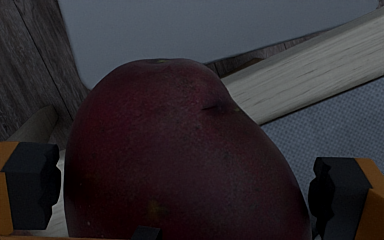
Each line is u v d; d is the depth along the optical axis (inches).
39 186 4.36
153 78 4.60
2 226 4.42
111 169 4.39
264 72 12.54
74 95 40.23
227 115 4.72
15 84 39.15
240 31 23.61
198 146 4.31
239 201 4.24
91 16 22.12
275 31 23.96
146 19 22.62
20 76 39.10
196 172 4.23
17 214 4.51
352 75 13.04
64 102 40.20
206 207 4.17
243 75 12.65
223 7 23.21
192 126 4.38
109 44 22.53
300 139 12.88
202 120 4.44
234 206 4.21
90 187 4.52
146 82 4.58
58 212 12.25
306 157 13.02
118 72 4.90
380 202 4.29
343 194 4.43
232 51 23.74
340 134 13.07
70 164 4.84
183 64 4.78
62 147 40.94
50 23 38.70
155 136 4.32
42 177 4.39
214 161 4.29
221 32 23.44
